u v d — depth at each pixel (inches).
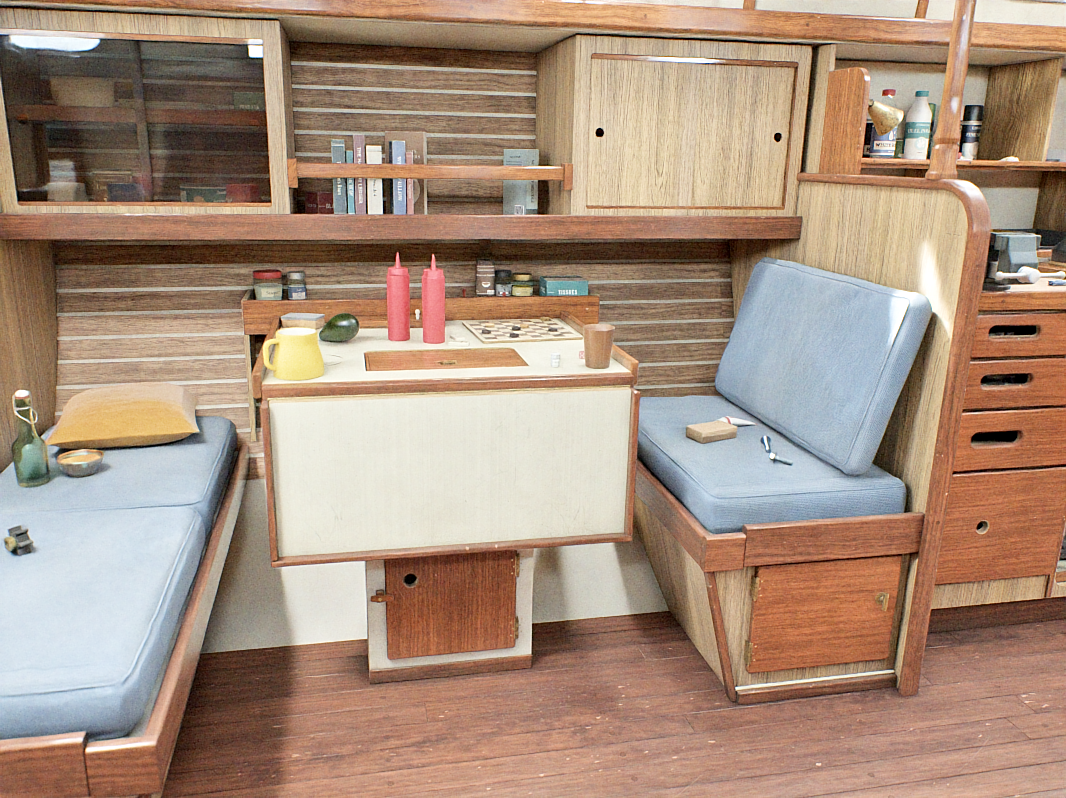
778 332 87.27
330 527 67.63
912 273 73.60
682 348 105.71
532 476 69.94
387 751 68.36
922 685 78.24
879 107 84.28
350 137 96.61
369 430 66.19
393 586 74.53
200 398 92.18
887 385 71.04
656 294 105.60
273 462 65.34
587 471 70.80
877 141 94.02
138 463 73.75
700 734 71.04
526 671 79.28
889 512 73.89
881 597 74.72
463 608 76.45
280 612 84.42
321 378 67.73
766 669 74.58
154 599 52.52
